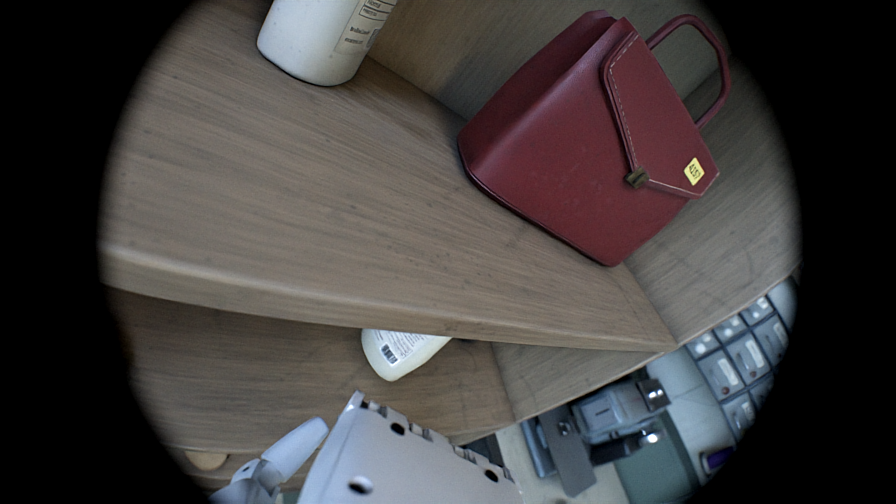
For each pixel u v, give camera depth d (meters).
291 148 0.140
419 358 0.380
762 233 0.328
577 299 0.243
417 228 0.164
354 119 0.198
